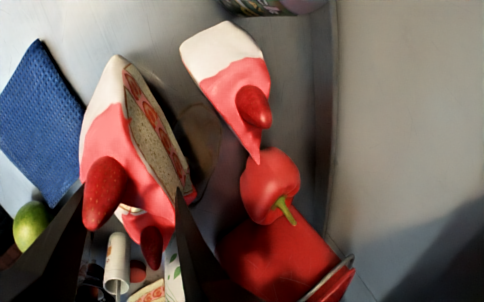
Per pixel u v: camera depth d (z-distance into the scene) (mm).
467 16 56
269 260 246
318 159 315
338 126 254
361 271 304
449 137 99
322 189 337
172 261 225
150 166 105
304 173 331
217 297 64
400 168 165
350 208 289
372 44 149
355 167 245
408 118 138
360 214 265
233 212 295
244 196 230
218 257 287
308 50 223
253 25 183
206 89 133
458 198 99
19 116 105
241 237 290
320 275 203
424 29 93
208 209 270
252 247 271
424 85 111
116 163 89
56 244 54
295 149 292
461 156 91
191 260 80
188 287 88
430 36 90
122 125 88
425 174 133
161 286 285
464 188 92
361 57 170
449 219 111
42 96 112
